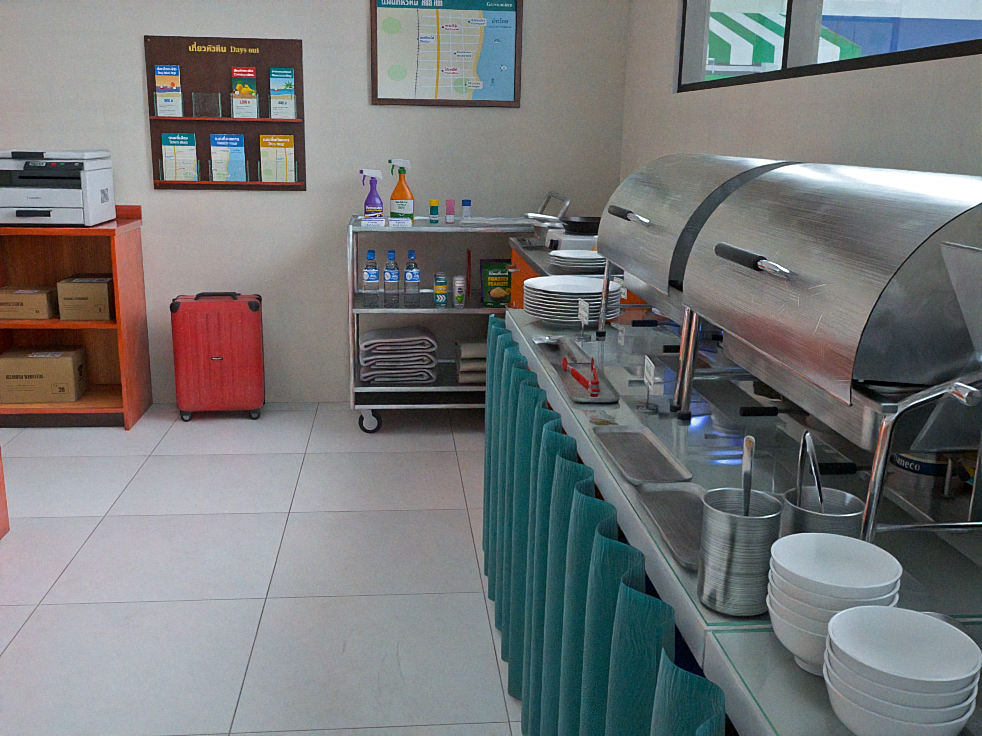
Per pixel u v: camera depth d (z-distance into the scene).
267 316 4.333
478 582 2.702
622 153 4.281
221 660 2.284
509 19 4.108
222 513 3.151
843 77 2.180
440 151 4.224
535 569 1.719
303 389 4.432
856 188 1.245
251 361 4.075
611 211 2.004
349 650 2.338
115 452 3.718
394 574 2.741
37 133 4.050
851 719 0.757
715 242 1.503
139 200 4.156
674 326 2.270
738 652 0.938
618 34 4.173
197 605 2.544
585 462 1.588
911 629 0.814
